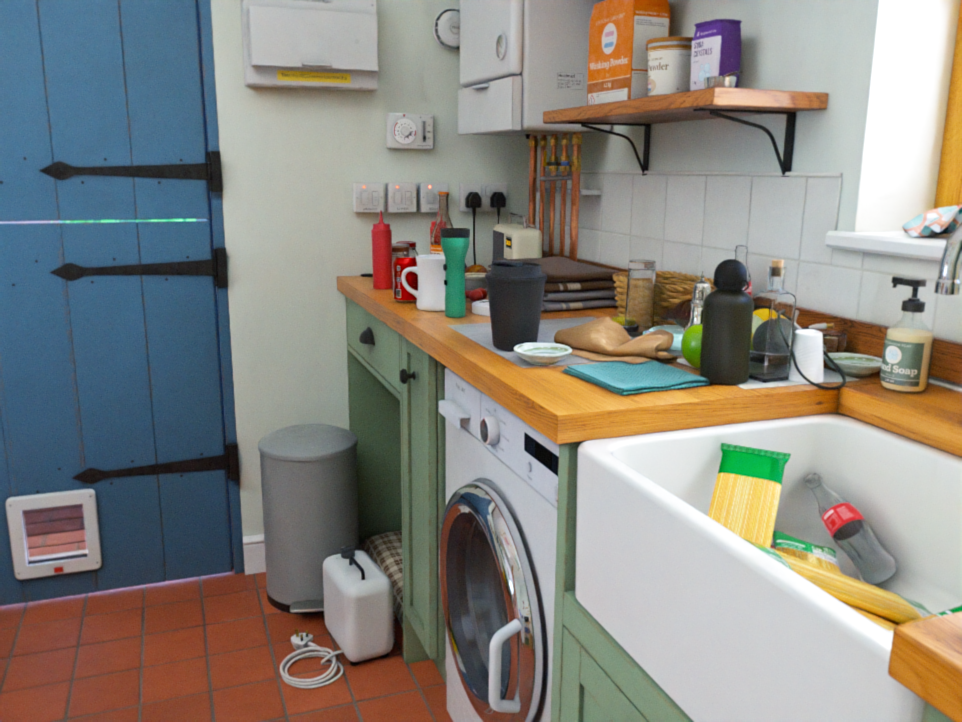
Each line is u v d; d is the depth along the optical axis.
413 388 1.893
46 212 2.196
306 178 2.405
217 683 2.039
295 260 2.444
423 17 2.421
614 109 1.686
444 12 2.414
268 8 2.172
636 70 1.819
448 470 1.771
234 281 2.397
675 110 1.528
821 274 1.502
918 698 0.624
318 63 2.243
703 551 0.856
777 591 0.752
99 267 2.264
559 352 1.421
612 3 1.865
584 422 1.120
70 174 2.193
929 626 0.599
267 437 2.356
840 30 1.429
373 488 2.661
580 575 1.136
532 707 1.369
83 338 2.292
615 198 2.167
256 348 2.460
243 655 2.157
